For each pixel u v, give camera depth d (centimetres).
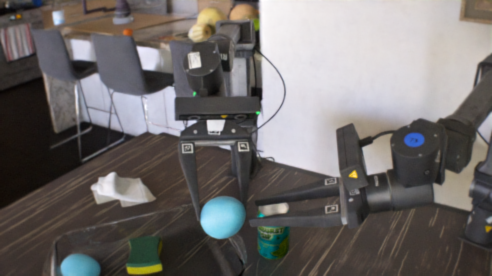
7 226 96.1
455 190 185.9
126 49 237.2
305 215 52.5
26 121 384.7
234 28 87.2
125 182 112.7
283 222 53.8
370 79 189.2
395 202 51.1
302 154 224.1
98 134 352.9
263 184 113.6
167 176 118.5
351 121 202.0
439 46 167.4
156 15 351.7
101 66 255.4
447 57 167.3
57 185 114.2
